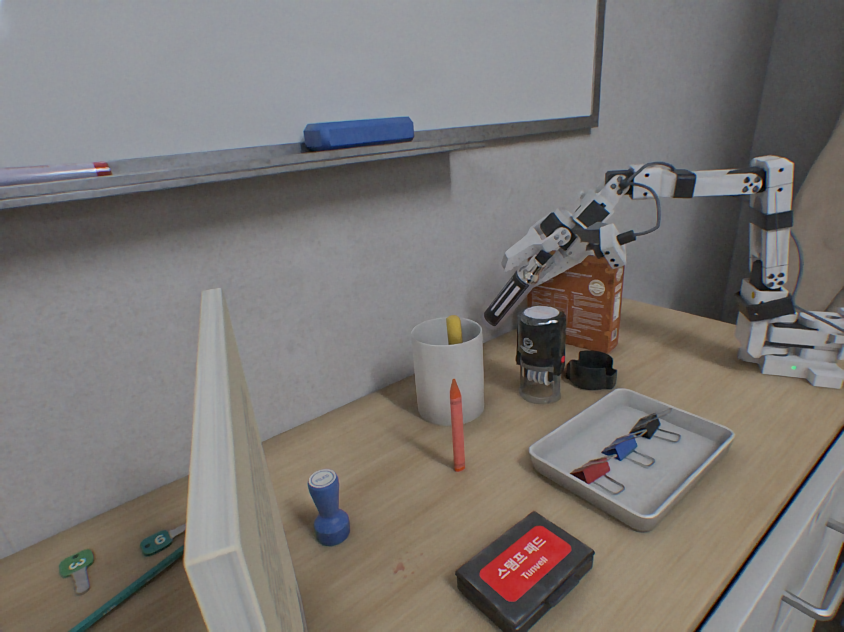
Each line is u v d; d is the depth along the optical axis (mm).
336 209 547
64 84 365
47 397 421
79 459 450
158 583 393
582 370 609
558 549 377
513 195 723
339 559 404
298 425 593
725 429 495
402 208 604
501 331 790
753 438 512
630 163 896
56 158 373
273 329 539
